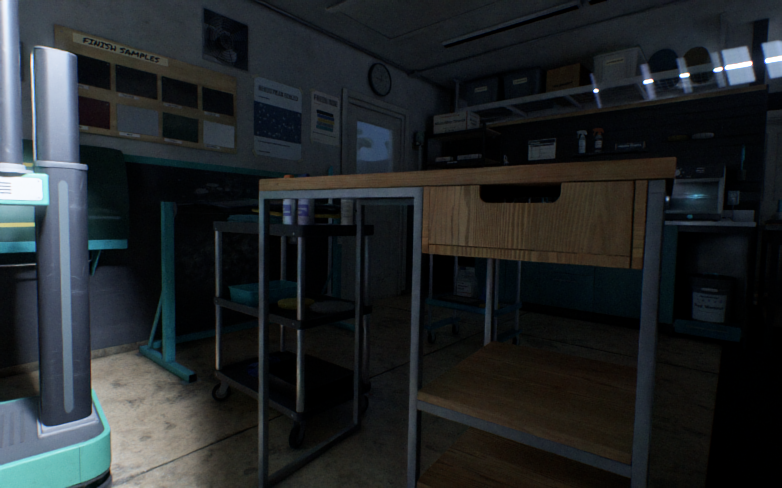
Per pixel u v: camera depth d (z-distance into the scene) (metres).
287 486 1.326
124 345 2.563
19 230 2.036
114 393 1.982
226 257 3.047
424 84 4.803
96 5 2.361
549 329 3.322
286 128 3.385
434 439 1.627
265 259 1.253
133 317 2.595
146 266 2.636
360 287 1.652
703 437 1.685
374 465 1.448
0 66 0.982
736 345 2.972
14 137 1.006
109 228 2.330
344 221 1.716
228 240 3.052
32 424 1.187
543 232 0.778
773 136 5.127
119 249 2.516
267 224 1.252
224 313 3.060
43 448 1.068
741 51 3.848
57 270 1.126
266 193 1.227
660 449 1.589
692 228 3.069
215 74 2.899
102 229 2.304
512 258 0.815
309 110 3.556
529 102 4.403
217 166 2.958
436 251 0.910
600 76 3.799
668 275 3.160
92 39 2.345
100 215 2.296
